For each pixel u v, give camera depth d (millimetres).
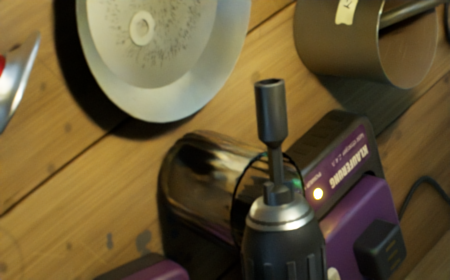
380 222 638
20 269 476
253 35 603
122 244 537
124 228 537
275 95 360
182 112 528
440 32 776
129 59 510
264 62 615
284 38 627
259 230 367
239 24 558
